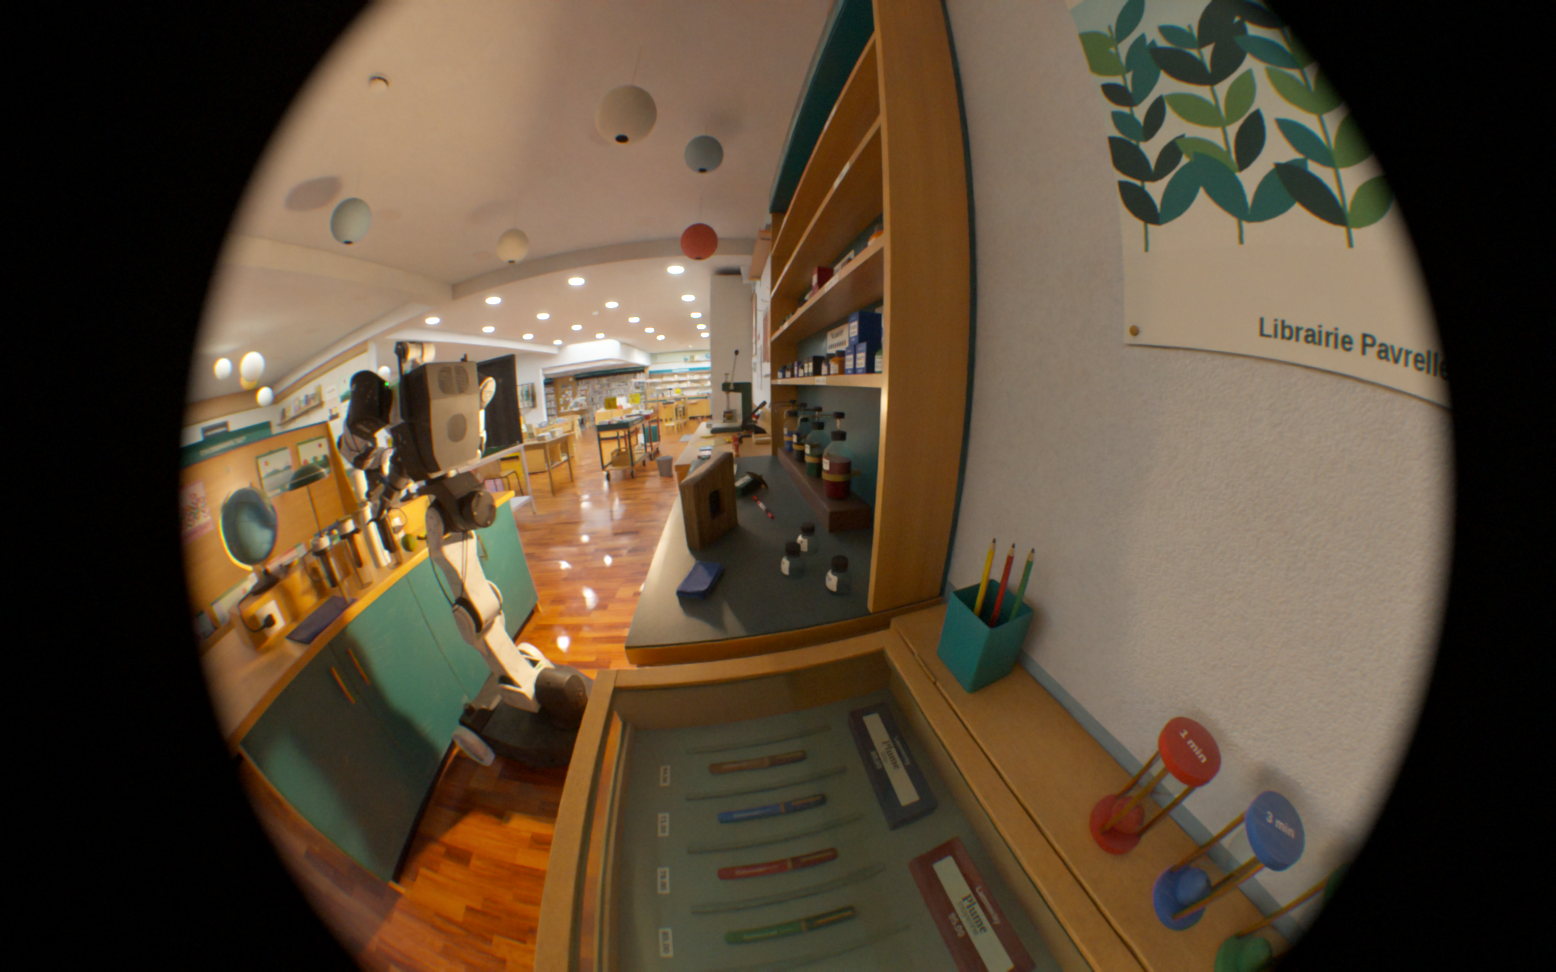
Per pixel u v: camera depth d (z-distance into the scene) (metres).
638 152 1.328
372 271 0.822
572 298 3.901
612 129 0.682
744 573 0.610
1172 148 0.090
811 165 0.638
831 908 0.188
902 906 0.184
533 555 2.247
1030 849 0.153
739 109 1.136
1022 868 0.144
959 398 0.436
